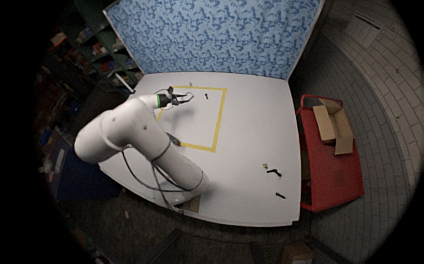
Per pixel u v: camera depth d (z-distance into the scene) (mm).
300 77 1842
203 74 1111
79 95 2202
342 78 851
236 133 787
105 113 183
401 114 253
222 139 767
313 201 490
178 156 323
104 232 645
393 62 265
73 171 470
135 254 601
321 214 806
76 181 475
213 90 991
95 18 488
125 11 464
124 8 438
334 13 708
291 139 751
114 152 188
